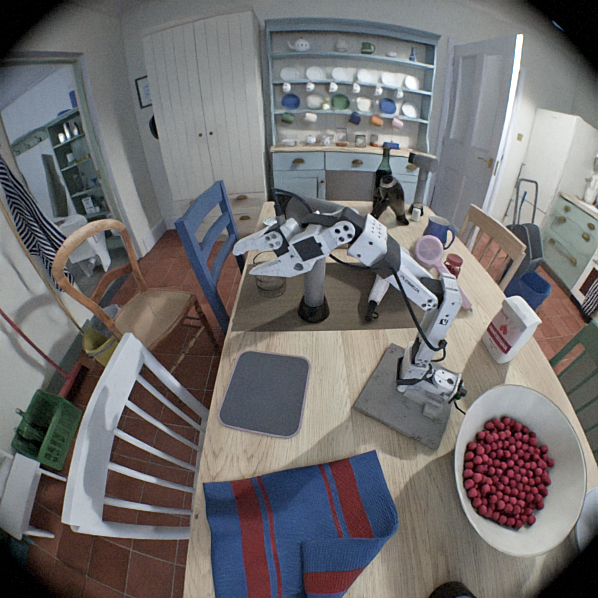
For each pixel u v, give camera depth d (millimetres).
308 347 549
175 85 1406
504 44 824
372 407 424
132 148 1932
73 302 1420
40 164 1978
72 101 1415
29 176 2045
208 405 1221
